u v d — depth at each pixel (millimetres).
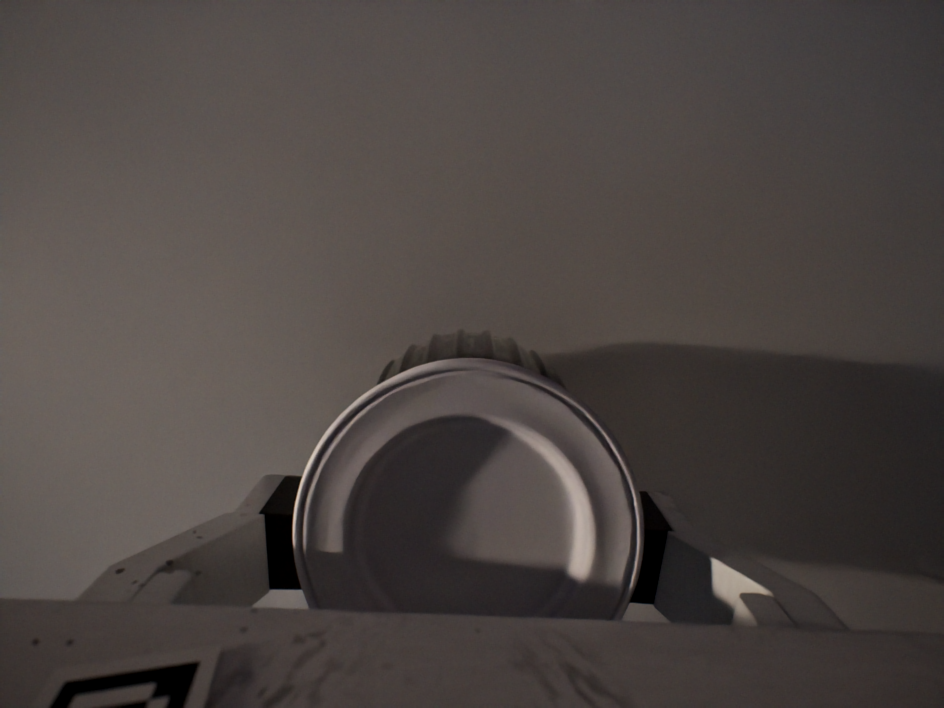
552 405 81
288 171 165
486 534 85
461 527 85
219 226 165
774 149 166
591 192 166
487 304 167
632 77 164
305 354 168
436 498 85
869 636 60
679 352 169
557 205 166
